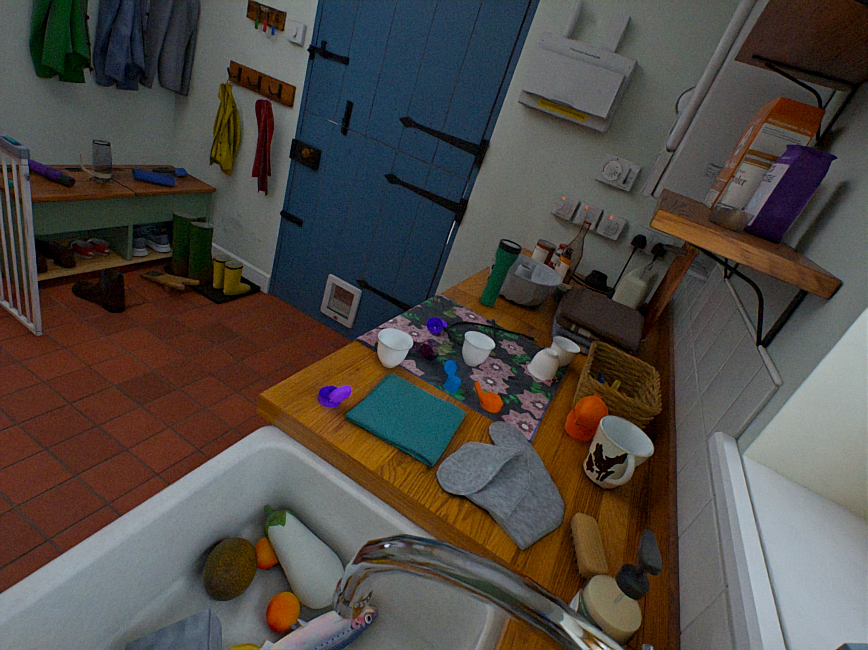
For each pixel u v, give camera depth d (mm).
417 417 784
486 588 243
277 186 2527
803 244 781
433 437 752
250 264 2785
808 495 565
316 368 826
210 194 2724
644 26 1609
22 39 1984
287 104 2321
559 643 230
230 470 650
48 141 2237
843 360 526
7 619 429
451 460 721
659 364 1308
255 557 685
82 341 1966
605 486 781
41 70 2041
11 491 1356
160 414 1765
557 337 1137
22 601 441
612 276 1894
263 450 694
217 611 656
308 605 666
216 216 2801
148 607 620
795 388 560
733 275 1120
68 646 519
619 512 752
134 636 599
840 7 633
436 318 1079
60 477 1437
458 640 634
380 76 2086
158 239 2631
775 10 720
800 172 715
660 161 1275
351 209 2359
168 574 631
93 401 1720
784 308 718
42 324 1978
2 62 1963
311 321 2677
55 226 2080
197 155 2724
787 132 910
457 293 1334
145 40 2361
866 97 860
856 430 540
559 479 775
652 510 752
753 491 534
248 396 1996
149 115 2593
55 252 2223
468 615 621
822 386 542
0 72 1972
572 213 1859
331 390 759
